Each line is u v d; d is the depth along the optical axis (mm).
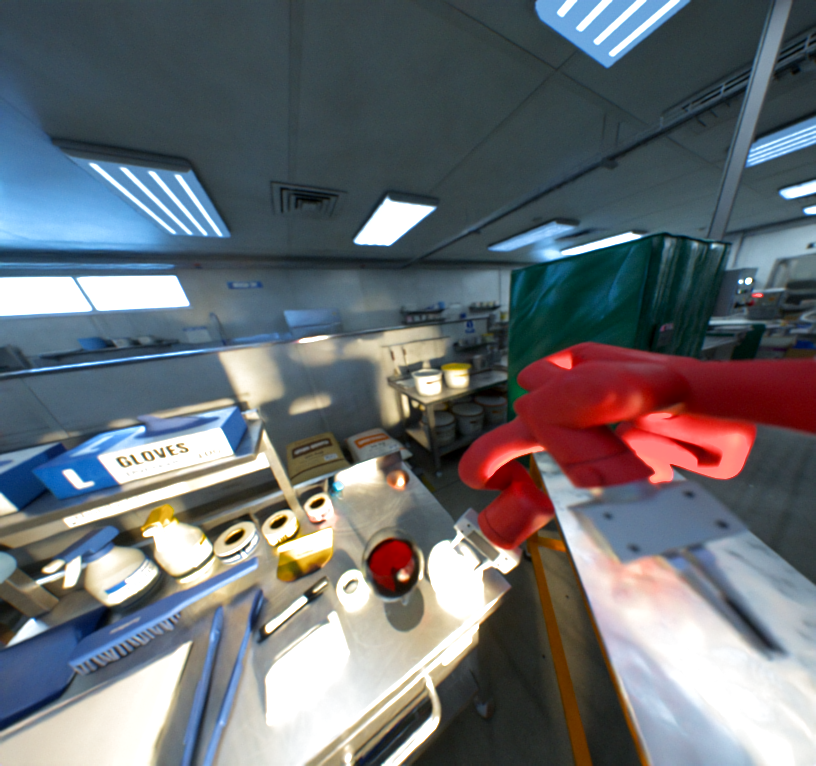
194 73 964
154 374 1240
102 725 321
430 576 446
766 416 185
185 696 345
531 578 995
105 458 341
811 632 341
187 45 869
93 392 1152
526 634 828
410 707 372
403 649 372
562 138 1566
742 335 2186
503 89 1171
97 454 341
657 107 1383
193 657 387
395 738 545
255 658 378
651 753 263
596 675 723
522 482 401
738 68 1183
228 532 578
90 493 342
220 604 459
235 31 843
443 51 974
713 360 2104
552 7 812
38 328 2686
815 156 2133
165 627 420
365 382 1826
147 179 1470
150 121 1154
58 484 327
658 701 296
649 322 773
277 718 318
